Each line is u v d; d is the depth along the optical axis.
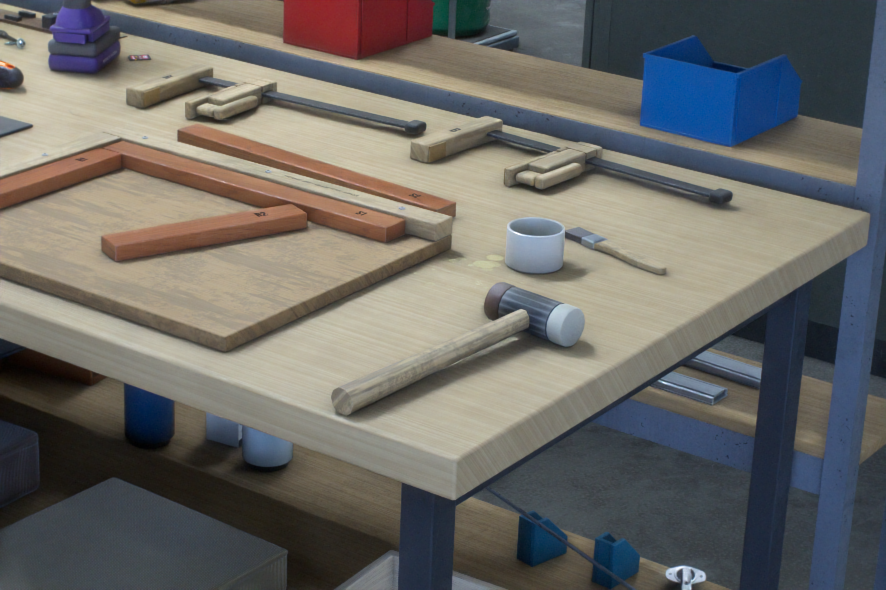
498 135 2.821
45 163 2.571
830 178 2.691
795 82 2.906
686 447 2.933
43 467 3.405
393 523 3.402
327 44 3.146
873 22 4.159
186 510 3.127
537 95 2.987
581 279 2.383
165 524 3.084
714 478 3.912
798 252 2.492
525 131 2.894
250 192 2.514
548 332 2.190
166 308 2.209
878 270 2.702
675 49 2.893
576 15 7.098
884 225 2.681
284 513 3.291
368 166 2.727
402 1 3.180
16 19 3.303
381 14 3.144
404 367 2.071
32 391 3.817
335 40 3.135
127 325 2.210
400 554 2.076
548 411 2.069
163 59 3.159
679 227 2.557
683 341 2.281
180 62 3.147
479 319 2.262
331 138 2.831
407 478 1.987
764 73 2.822
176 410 3.766
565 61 6.556
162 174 2.591
